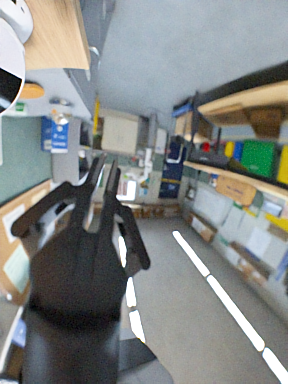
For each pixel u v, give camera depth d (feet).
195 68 2.167
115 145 7.397
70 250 0.181
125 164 9.844
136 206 10.883
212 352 2.077
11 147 1.144
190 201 11.939
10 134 1.059
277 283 2.755
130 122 7.219
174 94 3.847
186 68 2.292
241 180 1.879
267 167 3.628
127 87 3.949
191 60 1.949
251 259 4.898
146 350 0.191
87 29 0.547
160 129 9.219
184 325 3.334
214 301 4.232
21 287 1.165
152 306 4.180
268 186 1.221
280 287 2.495
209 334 2.777
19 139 1.327
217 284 5.227
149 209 11.199
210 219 9.385
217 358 1.809
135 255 0.277
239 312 3.273
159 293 4.854
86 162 5.353
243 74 1.514
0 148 0.353
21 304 1.009
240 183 1.953
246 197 1.832
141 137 7.696
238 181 2.009
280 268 2.841
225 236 7.510
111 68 2.781
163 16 1.033
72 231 0.198
